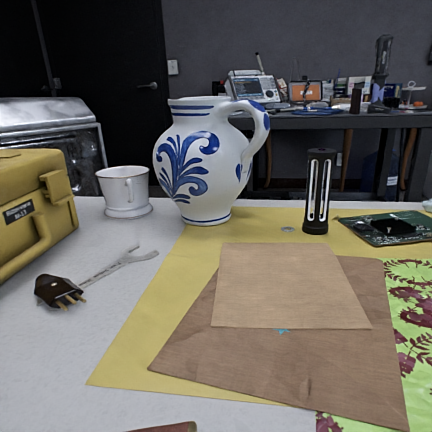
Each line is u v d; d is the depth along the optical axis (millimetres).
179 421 247
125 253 491
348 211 625
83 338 332
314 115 1578
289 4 2598
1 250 415
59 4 2828
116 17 2806
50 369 296
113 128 3195
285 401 257
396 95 2480
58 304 363
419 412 245
